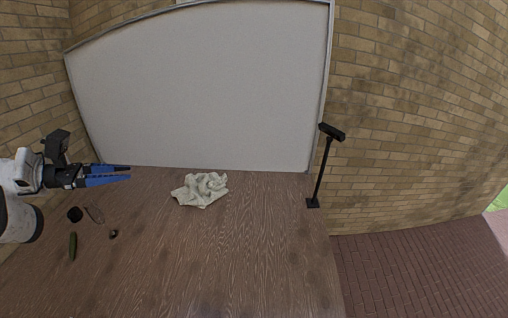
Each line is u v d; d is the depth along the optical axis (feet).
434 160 3.278
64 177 0.693
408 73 2.291
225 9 1.802
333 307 1.304
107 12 1.861
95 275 1.340
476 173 3.336
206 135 2.982
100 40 1.888
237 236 2.115
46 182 0.623
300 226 2.247
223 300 1.412
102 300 1.124
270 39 2.041
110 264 1.525
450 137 2.839
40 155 1.817
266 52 2.154
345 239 5.043
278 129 2.846
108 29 1.766
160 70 2.313
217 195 2.639
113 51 2.045
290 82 2.386
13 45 0.927
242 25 1.939
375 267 4.030
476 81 1.924
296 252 1.909
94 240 1.754
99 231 1.904
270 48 2.117
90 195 2.534
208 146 3.112
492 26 1.179
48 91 1.806
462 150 2.970
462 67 1.882
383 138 3.130
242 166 3.330
